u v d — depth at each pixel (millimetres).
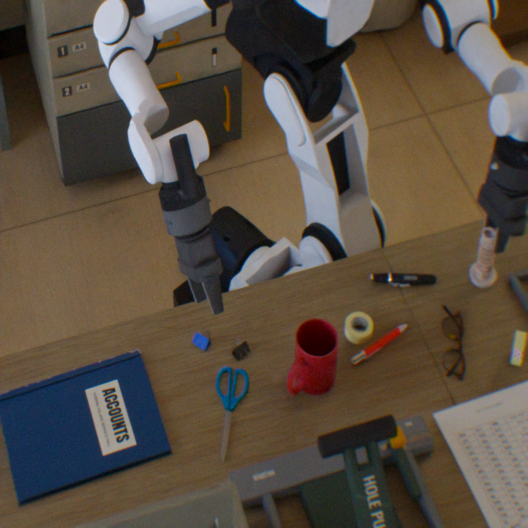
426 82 3872
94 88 3427
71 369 2298
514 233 2212
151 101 2149
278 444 2147
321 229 2591
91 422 2204
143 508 1963
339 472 2065
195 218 2108
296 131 2475
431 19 2299
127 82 2186
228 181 3673
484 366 2212
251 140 3778
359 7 2291
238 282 2972
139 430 2183
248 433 2168
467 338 2256
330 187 2508
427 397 2181
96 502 2107
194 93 3531
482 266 2311
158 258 3500
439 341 2257
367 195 2577
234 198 3625
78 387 2257
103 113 3491
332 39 2295
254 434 2166
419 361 2233
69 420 2211
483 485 2053
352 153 2560
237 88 3560
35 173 3776
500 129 2133
